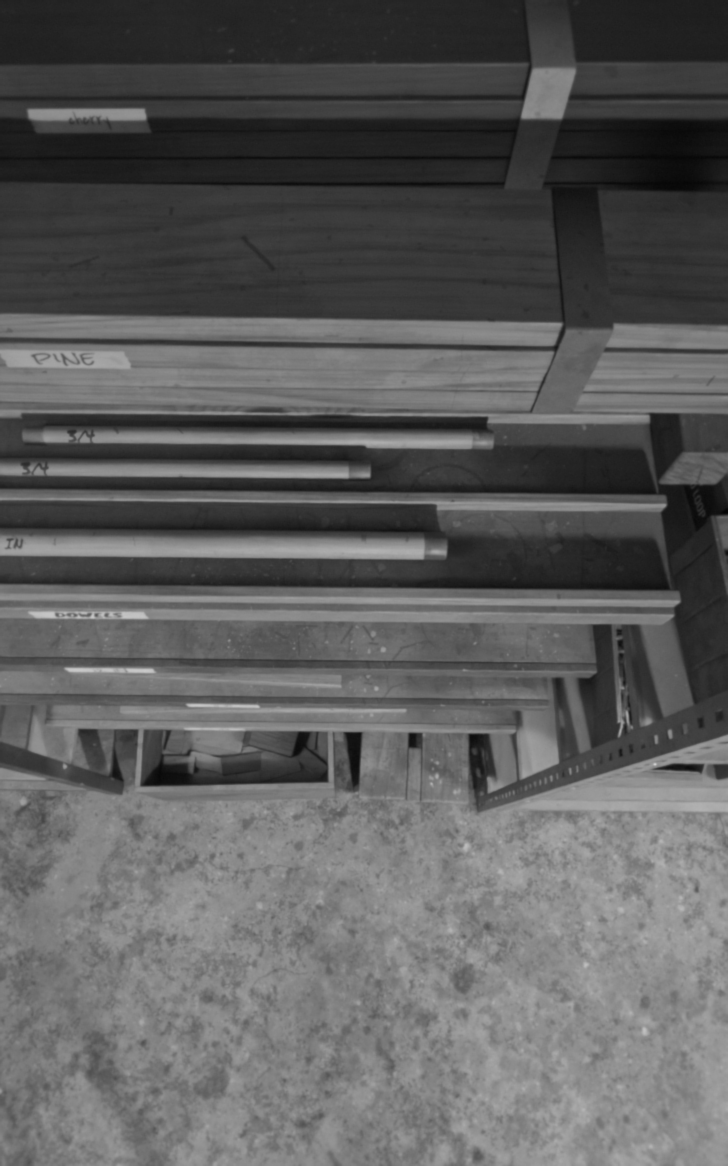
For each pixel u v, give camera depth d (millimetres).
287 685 1137
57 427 745
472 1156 1728
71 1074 1786
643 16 432
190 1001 1835
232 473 730
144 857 1943
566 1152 1730
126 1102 1767
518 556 717
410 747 1766
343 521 730
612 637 1151
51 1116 1758
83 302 392
